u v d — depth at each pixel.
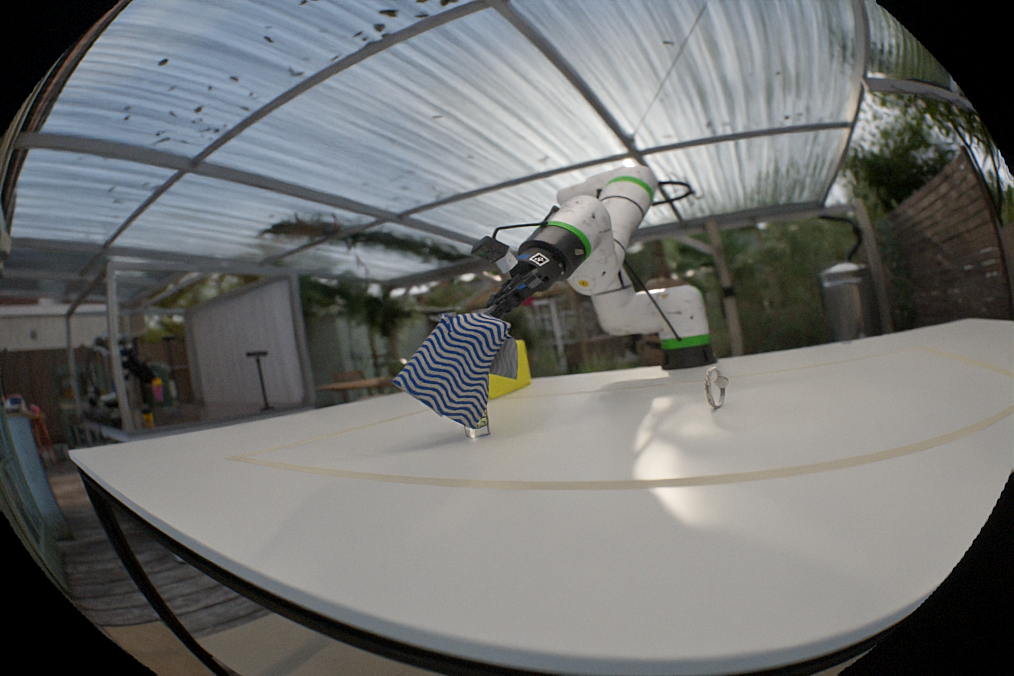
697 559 0.204
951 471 0.170
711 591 0.166
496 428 0.720
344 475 0.498
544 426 0.687
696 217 4.649
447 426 0.792
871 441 0.301
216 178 2.334
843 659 0.078
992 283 1.373
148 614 0.893
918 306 2.913
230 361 2.971
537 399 1.014
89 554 1.258
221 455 0.644
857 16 0.879
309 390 2.503
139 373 2.021
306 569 0.240
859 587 0.113
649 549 0.232
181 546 0.338
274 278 2.608
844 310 3.545
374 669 0.668
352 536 0.303
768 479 0.298
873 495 0.203
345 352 7.554
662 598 0.171
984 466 0.137
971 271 1.688
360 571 0.240
